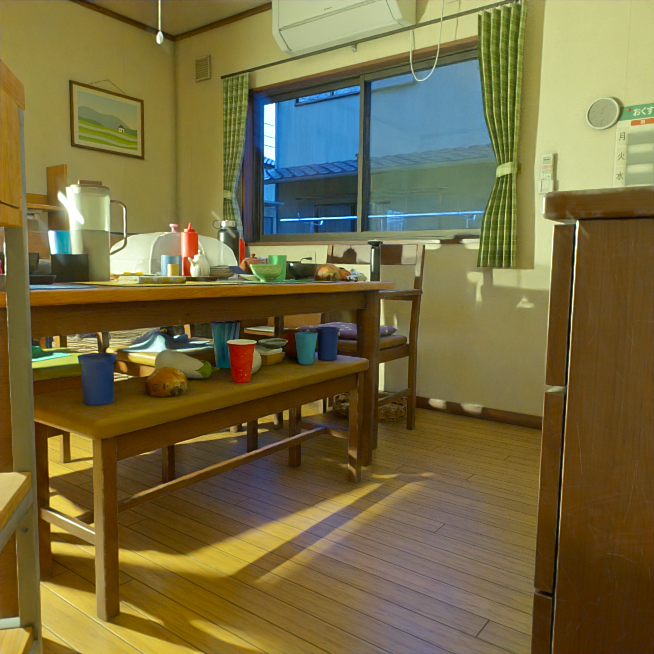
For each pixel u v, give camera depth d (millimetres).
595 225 484
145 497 1452
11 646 751
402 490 1960
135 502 1428
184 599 1303
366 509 1802
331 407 3099
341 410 2882
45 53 3384
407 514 1770
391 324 3189
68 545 1544
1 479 740
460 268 2922
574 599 517
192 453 2310
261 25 3601
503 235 2712
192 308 1476
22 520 778
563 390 527
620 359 480
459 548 1560
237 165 3681
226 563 1463
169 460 1969
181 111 4106
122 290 1237
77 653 1118
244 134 3649
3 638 766
